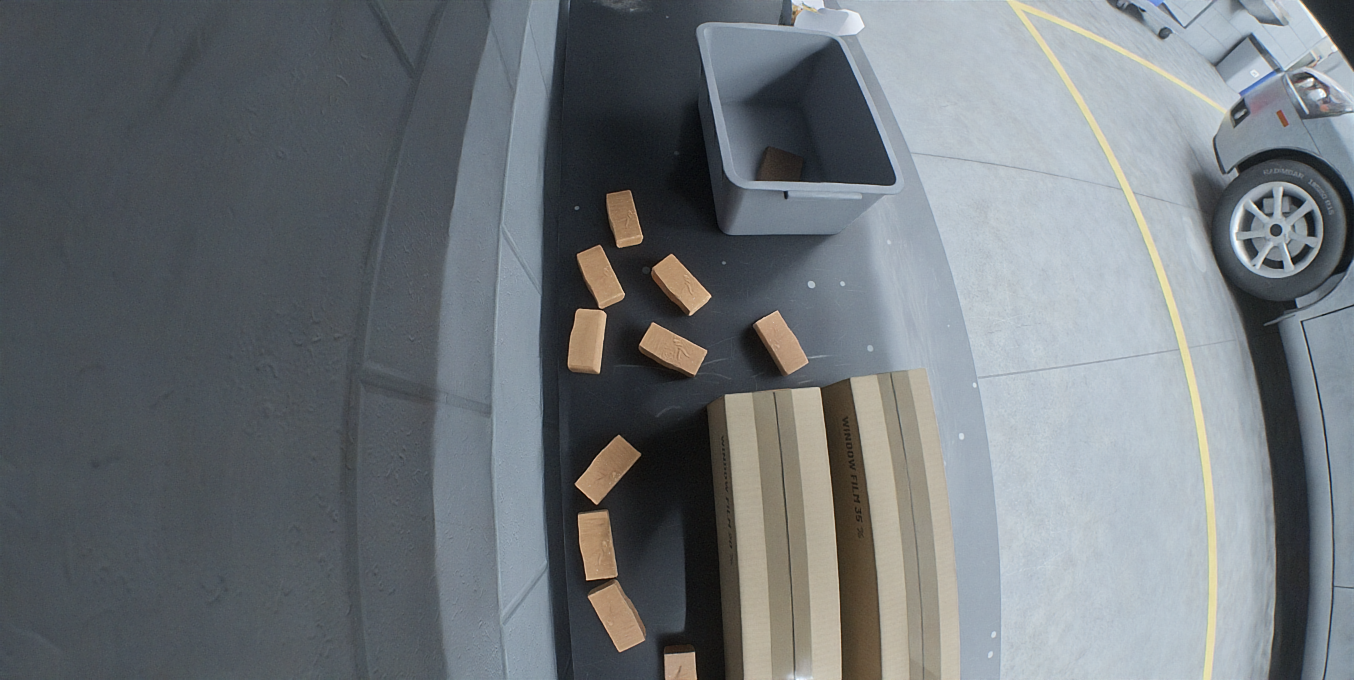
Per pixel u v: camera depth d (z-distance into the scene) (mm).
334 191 158
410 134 225
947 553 401
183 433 83
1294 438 753
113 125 56
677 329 590
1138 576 666
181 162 80
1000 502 733
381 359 198
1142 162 1063
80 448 51
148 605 60
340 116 156
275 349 124
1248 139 716
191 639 69
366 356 185
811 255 627
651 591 498
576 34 756
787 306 603
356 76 164
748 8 797
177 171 79
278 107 117
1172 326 865
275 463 119
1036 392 799
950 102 1035
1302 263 576
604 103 700
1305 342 581
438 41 250
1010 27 1216
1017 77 1112
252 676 85
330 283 158
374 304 194
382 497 186
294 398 133
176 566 72
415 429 229
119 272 64
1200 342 855
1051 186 973
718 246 626
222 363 100
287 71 118
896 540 407
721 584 489
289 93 122
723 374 575
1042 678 615
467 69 311
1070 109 1095
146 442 70
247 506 103
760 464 428
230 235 102
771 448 432
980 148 990
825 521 413
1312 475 517
